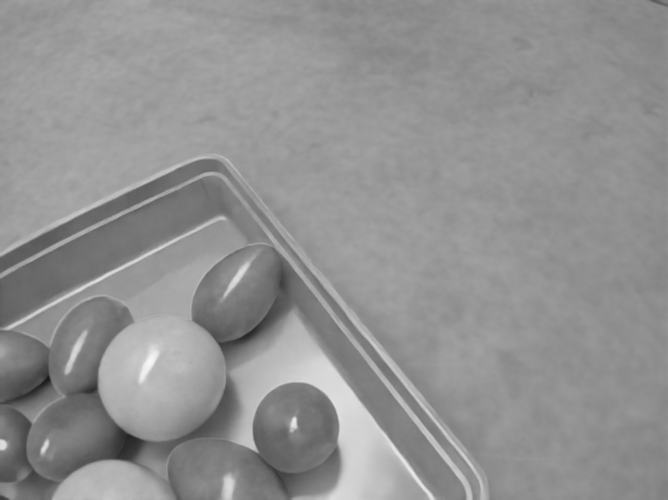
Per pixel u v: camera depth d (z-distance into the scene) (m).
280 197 0.471
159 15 0.648
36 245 0.379
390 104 0.538
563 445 0.341
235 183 0.407
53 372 0.329
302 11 0.641
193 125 0.528
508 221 0.448
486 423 0.351
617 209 0.452
